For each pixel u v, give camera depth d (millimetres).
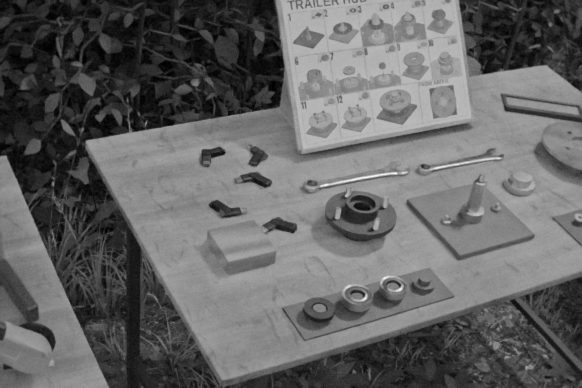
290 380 2400
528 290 1664
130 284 2071
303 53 1893
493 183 1917
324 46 1913
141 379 2157
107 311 2535
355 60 1946
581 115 2173
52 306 1488
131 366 2221
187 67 2765
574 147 1999
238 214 1730
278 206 1773
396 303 1584
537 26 3100
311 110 1907
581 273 1721
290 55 1881
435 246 1728
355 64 1947
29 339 1313
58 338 1433
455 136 2049
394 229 1756
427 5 2020
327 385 2427
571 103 2241
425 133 2044
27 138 2431
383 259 1681
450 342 2602
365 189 1849
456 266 1687
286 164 1888
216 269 1609
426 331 2616
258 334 1494
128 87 2427
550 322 2731
